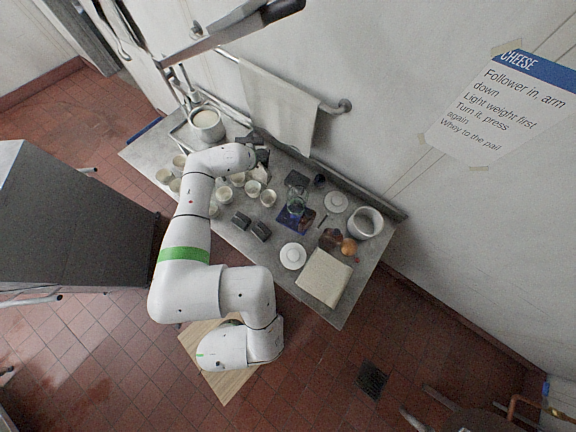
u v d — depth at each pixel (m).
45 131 2.259
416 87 0.597
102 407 1.392
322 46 0.672
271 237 1.048
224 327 0.785
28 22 2.155
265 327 0.563
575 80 0.416
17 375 1.443
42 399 1.398
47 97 2.452
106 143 2.223
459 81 0.528
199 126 0.980
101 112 2.388
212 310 0.449
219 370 0.706
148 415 1.383
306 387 1.467
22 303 0.962
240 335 0.735
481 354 1.577
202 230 0.561
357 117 0.797
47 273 0.949
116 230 1.381
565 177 0.545
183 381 1.458
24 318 1.576
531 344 1.284
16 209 0.859
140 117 2.377
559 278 0.794
